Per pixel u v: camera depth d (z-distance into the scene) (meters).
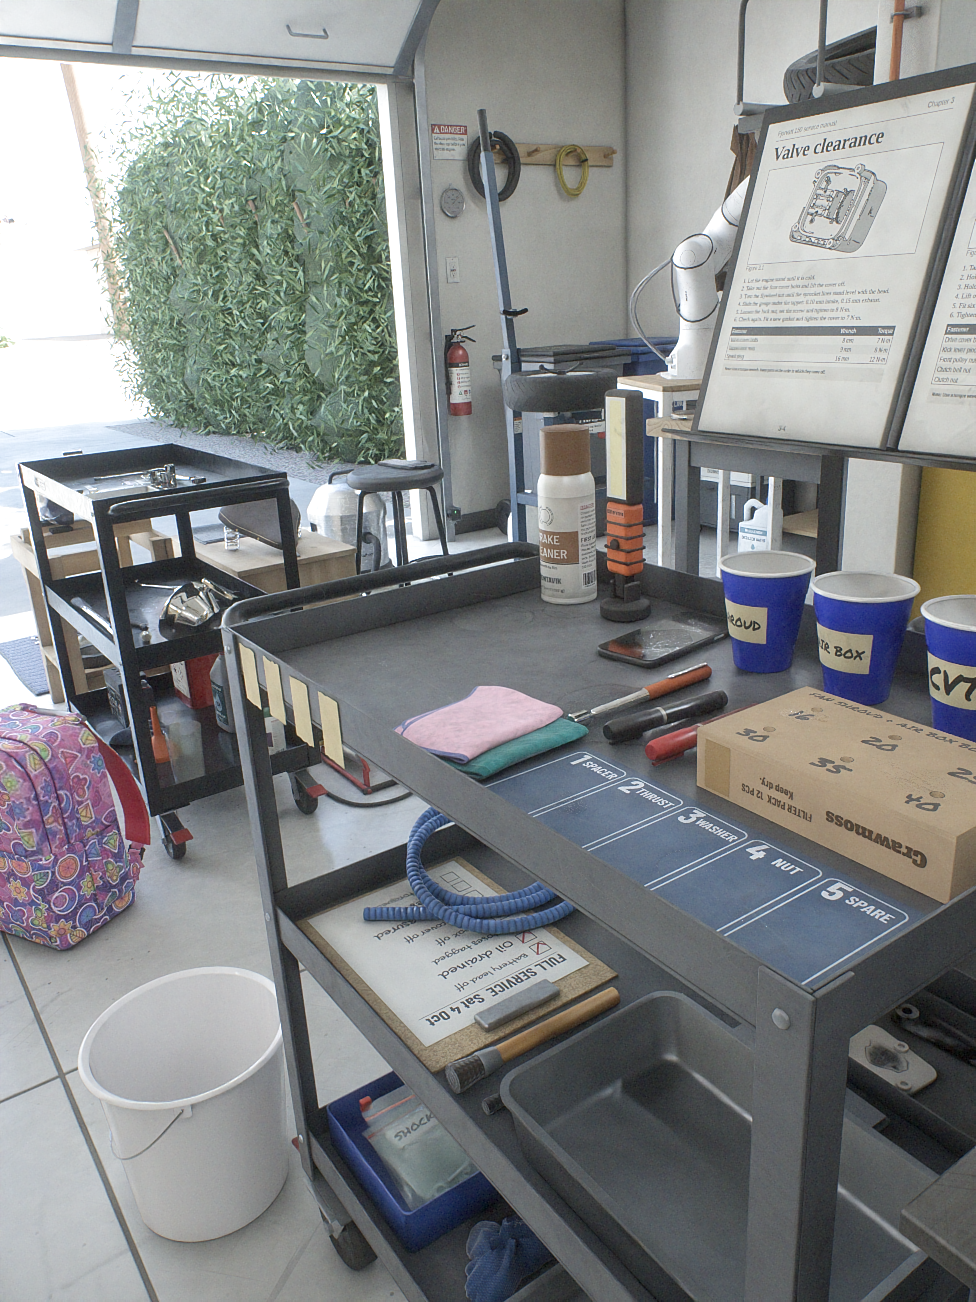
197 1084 1.539
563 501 1.137
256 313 8.436
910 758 0.662
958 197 0.718
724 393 0.877
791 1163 0.493
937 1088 0.869
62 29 3.653
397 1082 1.297
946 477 1.852
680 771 0.762
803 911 0.581
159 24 3.786
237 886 2.199
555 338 5.355
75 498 2.140
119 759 2.161
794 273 0.826
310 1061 1.237
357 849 2.320
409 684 0.964
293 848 2.339
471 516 5.325
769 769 0.675
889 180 0.762
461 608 1.188
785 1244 0.511
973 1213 0.382
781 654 0.932
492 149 4.792
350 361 7.043
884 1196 0.746
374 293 6.963
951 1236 0.374
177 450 2.798
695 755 0.787
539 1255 1.081
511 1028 0.967
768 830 0.674
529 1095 0.837
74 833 1.980
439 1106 0.860
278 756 2.398
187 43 3.908
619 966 1.052
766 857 0.637
